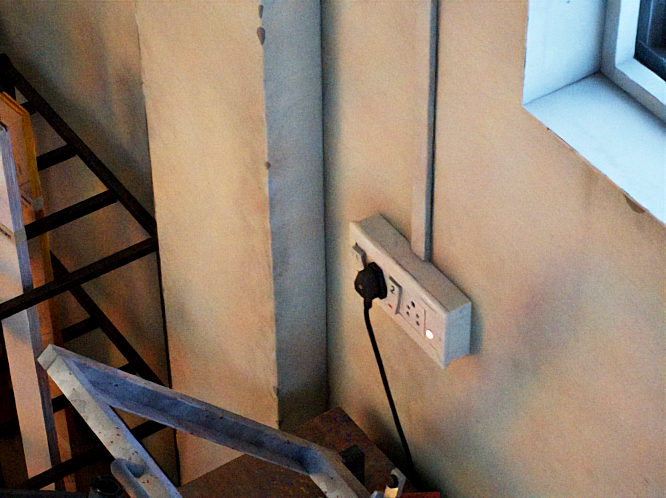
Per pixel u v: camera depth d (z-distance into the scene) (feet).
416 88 6.740
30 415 9.612
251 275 8.058
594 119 6.191
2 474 10.904
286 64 7.234
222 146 7.783
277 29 7.105
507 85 6.291
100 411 6.264
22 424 9.756
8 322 9.243
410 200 7.178
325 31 7.223
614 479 6.707
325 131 7.554
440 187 6.943
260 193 7.646
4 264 8.939
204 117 7.823
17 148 9.116
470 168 6.707
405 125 6.983
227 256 8.201
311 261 7.966
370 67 7.035
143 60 8.137
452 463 7.758
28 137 9.019
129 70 9.054
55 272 10.700
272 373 8.290
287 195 7.652
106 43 9.168
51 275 9.618
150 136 8.411
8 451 11.353
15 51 10.342
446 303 7.073
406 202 7.211
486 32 6.272
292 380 8.345
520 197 6.498
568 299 6.494
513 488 7.388
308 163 7.616
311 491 7.890
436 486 7.974
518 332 6.875
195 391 9.218
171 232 8.654
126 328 10.589
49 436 9.599
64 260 11.056
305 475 7.952
